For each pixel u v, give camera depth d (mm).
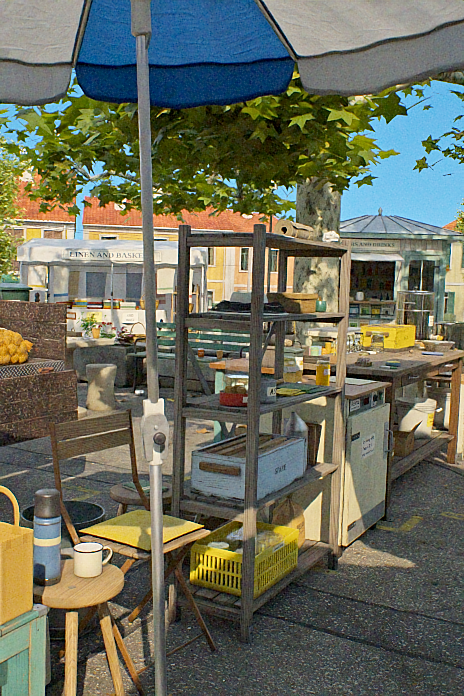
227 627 2945
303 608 3139
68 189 9863
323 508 3730
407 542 3991
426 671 2655
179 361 2885
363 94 2218
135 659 2675
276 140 5225
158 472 1716
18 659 1850
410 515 4465
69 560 2369
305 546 3530
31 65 2315
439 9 1937
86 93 2452
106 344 7287
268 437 3313
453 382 5771
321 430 3540
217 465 2888
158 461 1709
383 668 2666
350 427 3639
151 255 1649
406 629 2976
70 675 2119
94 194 9625
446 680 2598
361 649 2801
